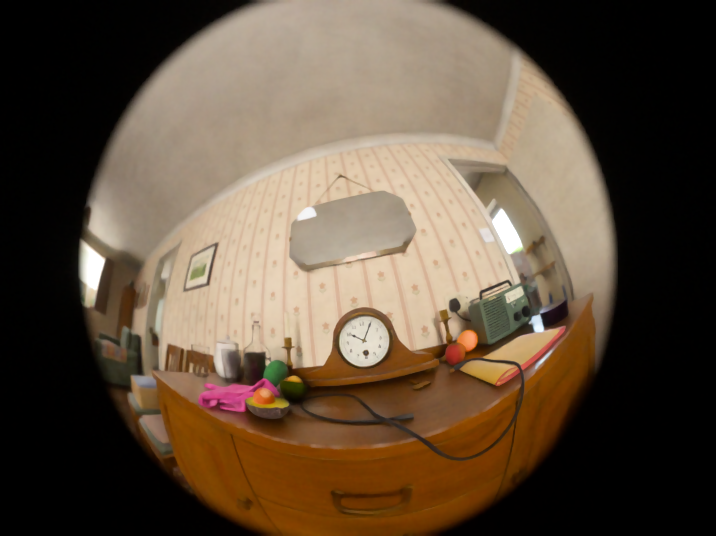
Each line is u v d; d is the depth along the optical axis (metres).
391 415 0.180
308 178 1.064
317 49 0.418
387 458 0.108
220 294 0.796
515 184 0.865
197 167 0.905
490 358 0.230
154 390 0.271
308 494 0.080
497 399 0.101
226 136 0.806
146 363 0.658
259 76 0.493
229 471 0.084
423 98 0.767
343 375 0.392
